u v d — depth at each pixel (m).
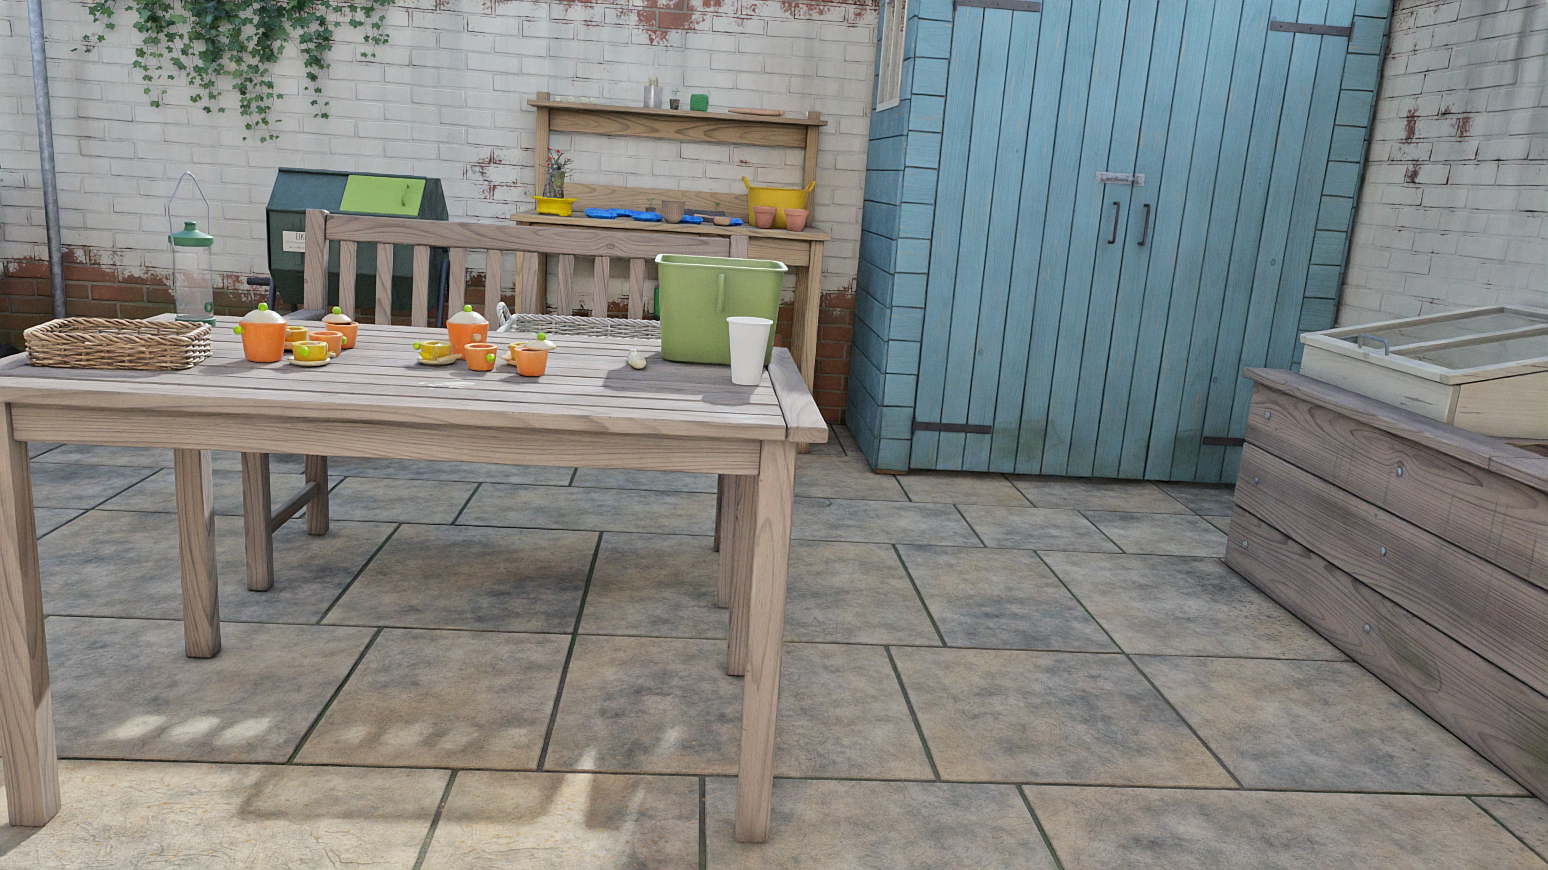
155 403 1.572
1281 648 2.811
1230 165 4.009
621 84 4.627
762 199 4.408
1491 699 2.290
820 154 4.743
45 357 1.690
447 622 2.627
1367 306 4.014
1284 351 4.188
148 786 1.889
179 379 1.671
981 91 3.894
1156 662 2.672
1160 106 3.944
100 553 2.910
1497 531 2.297
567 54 4.585
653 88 4.462
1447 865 1.916
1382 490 2.681
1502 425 2.651
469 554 3.084
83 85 4.499
